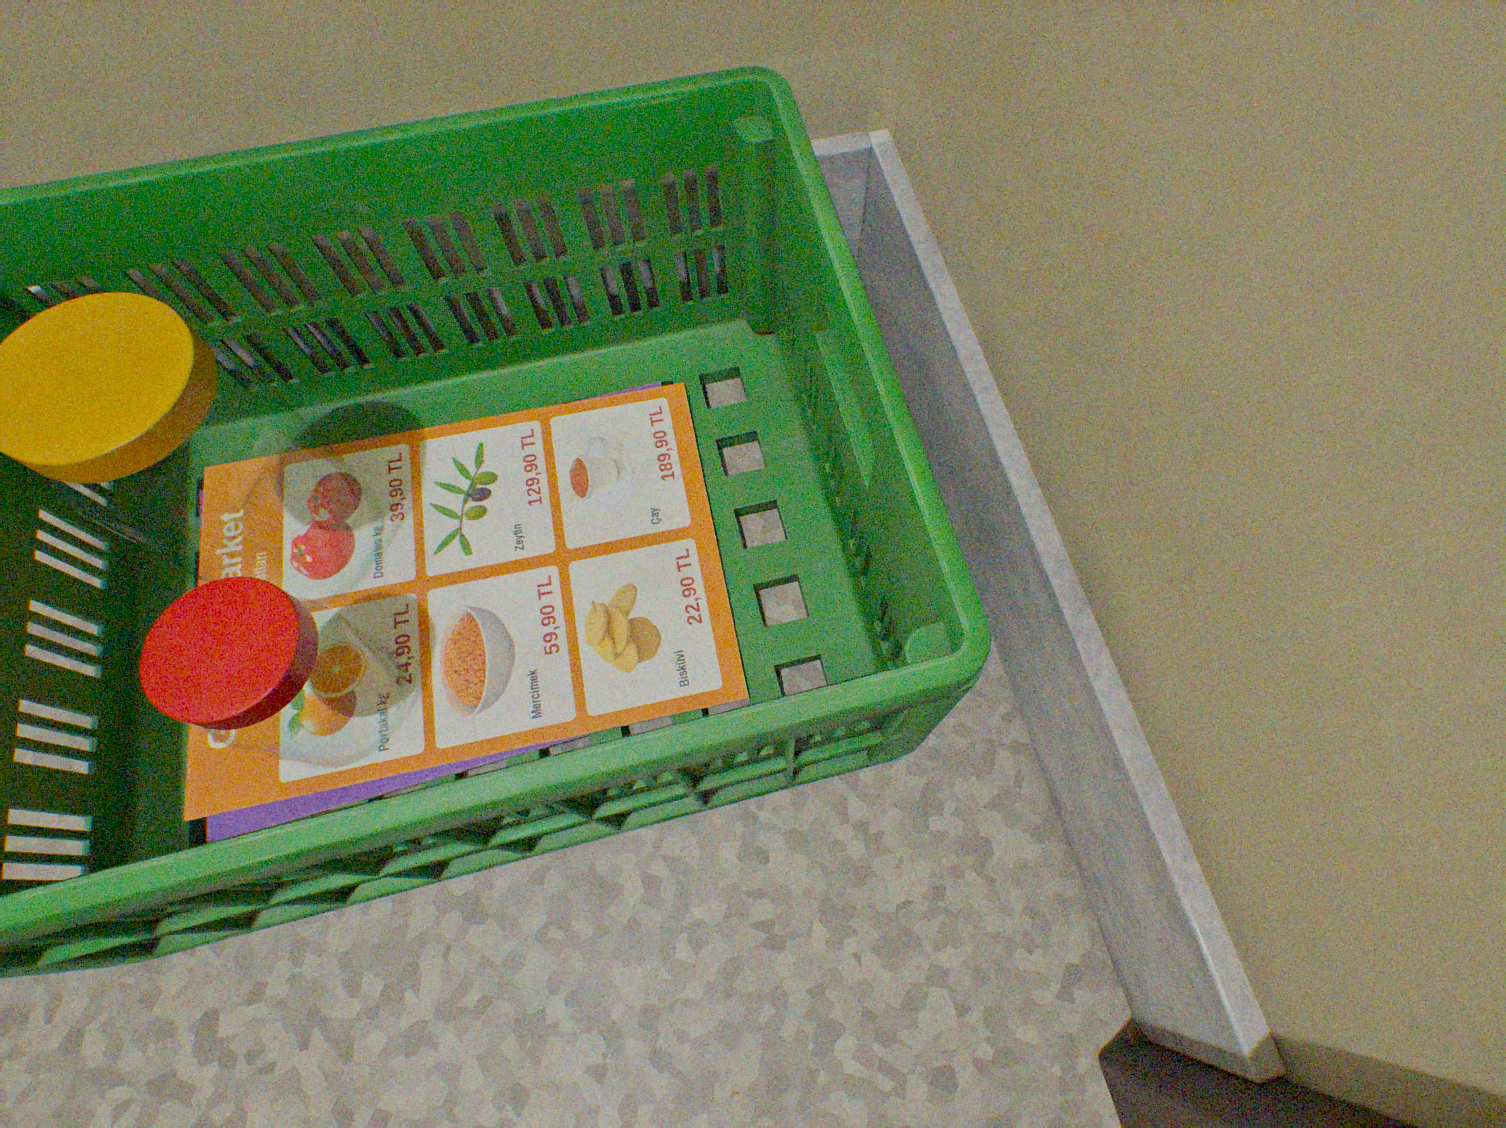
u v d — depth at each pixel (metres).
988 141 0.335
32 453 0.287
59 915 0.228
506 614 0.425
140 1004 0.368
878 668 0.419
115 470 0.296
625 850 0.396
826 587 0.438
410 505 0.448
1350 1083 0.246
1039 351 0.334
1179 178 0.227
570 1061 0.362
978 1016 0.371
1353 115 0.170
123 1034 0.363
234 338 0.416
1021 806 0.407
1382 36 0.160
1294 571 0.219
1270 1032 0.282
